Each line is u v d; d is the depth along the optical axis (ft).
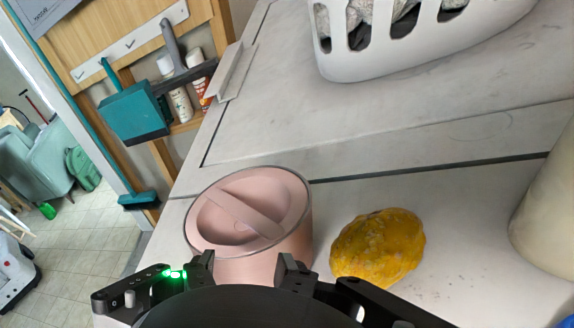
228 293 0.194
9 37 3.447
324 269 0.939
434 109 1.004
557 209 0.574
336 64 1.244
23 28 3.100
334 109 1.254
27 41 3.399
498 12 0.946
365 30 1.145
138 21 2.747
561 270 0.631
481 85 0.957
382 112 1.114
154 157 4.297
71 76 3.584
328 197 1.061
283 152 1.308
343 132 1.167
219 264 0.835
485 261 0.731
